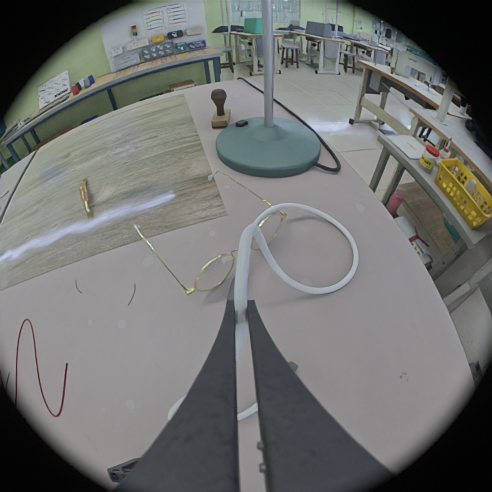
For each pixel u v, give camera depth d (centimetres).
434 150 65.6
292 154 32.1
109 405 17.4
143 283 24.6
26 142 182.7
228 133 36.3
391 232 26.4
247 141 33.8
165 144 39.4
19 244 29.6
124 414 17.0
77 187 35.5
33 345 20.3
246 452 15.2
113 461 13.9
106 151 41.2
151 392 18.4
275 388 5.8
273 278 24.2
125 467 11.3
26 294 24.2
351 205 29.0
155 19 130.4
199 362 20.0
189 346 20.8
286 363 6.9
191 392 5.7
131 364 19.9
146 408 17.5
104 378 18.9
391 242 25.6
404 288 22.2
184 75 212.7
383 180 159.1
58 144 49.5
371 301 21.9
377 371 18.0
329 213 28.4
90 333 21.5
